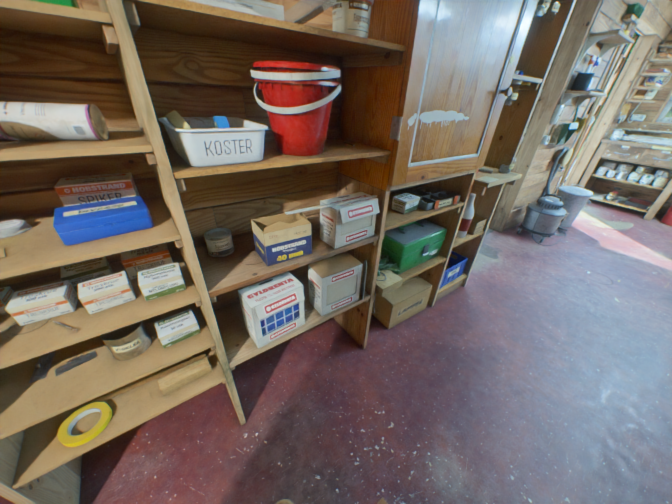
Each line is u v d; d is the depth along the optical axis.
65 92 0.635
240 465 1.025
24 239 0.588
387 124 0.916
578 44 2.067
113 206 0.640
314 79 0.644
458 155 1.168
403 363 1.452
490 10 0.888
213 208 0.965
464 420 1.210
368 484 0.995
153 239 0.615
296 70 0.642
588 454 1.117
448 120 1.018
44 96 0.619
